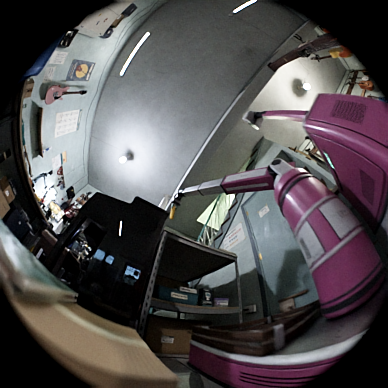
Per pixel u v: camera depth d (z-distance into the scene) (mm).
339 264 117
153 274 629
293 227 336
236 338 141
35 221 984
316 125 172
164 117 1965
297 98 1340
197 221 3579
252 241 1288
